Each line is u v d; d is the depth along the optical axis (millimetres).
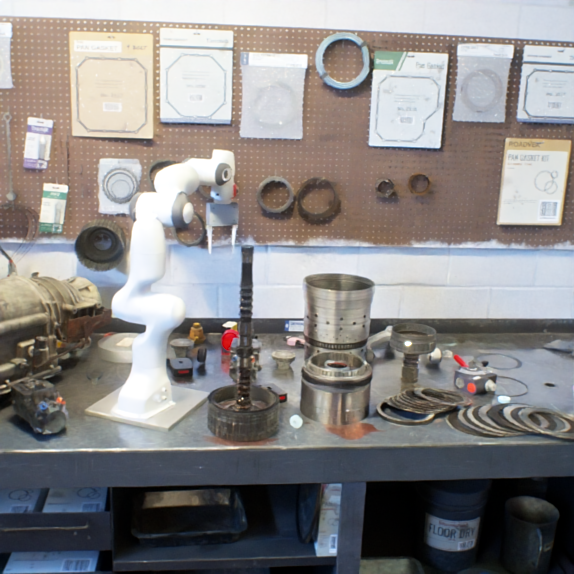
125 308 2520
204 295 3359
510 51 3154
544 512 3185
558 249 3482
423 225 3350
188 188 2595
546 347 3392
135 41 2991
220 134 3151
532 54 3177
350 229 3319
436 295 3478
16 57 2985
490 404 2767
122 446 2352
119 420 2512
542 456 2502
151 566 2482
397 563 3071
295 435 2472
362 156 3240
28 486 2332
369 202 3329
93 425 2483
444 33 3170
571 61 3209
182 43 3018
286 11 3079
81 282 3108
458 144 3271
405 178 3285
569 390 2920
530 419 2638
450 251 3433
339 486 2476
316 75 3130
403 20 3138
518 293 3520
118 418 2511
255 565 2524
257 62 3057
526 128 3284
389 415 2645
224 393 2565
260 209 3253
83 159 3118
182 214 2475
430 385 2920
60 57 3003
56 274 3263
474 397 2823
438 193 3319
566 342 3362
